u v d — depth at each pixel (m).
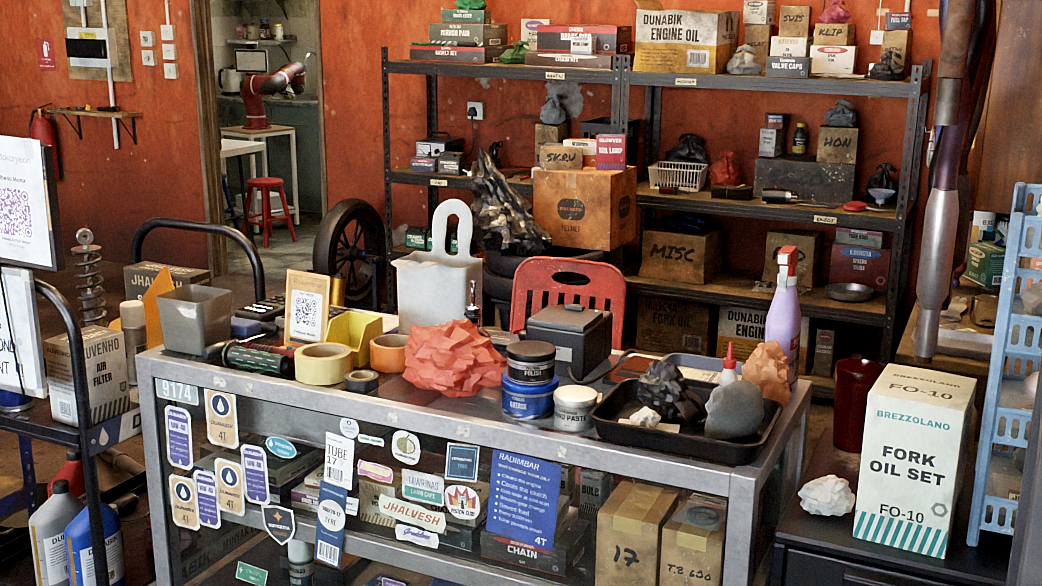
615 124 4.554
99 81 6.410
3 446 3.988
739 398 1.628
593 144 4.038
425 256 2.187
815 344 4.758
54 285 6.181
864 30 4.466
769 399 1.731
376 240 5.681
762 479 1.587
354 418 1.835
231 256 6.911
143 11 6.129
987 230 3.233
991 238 3.233
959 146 1.962
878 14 4.427
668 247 4.688
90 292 2.302
